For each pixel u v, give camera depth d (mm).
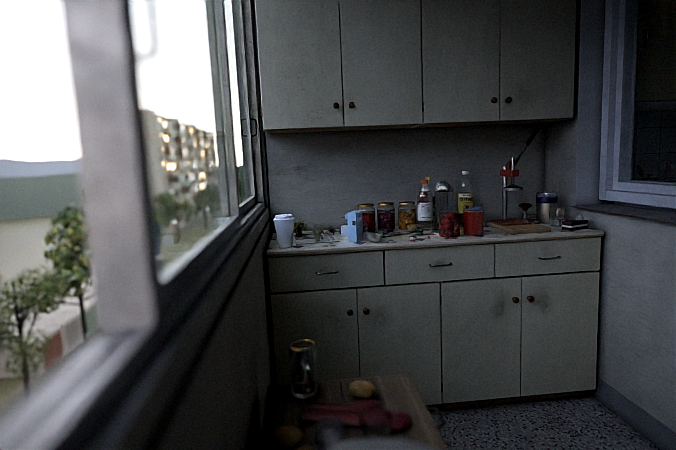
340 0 2087
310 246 2034
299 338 2035
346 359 2069
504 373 2153
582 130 2278
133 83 566
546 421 2077
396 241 2063
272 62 2096
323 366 2064
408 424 1234
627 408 2027
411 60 2153
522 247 2077
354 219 2074
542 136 2572
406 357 2096
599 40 2225
